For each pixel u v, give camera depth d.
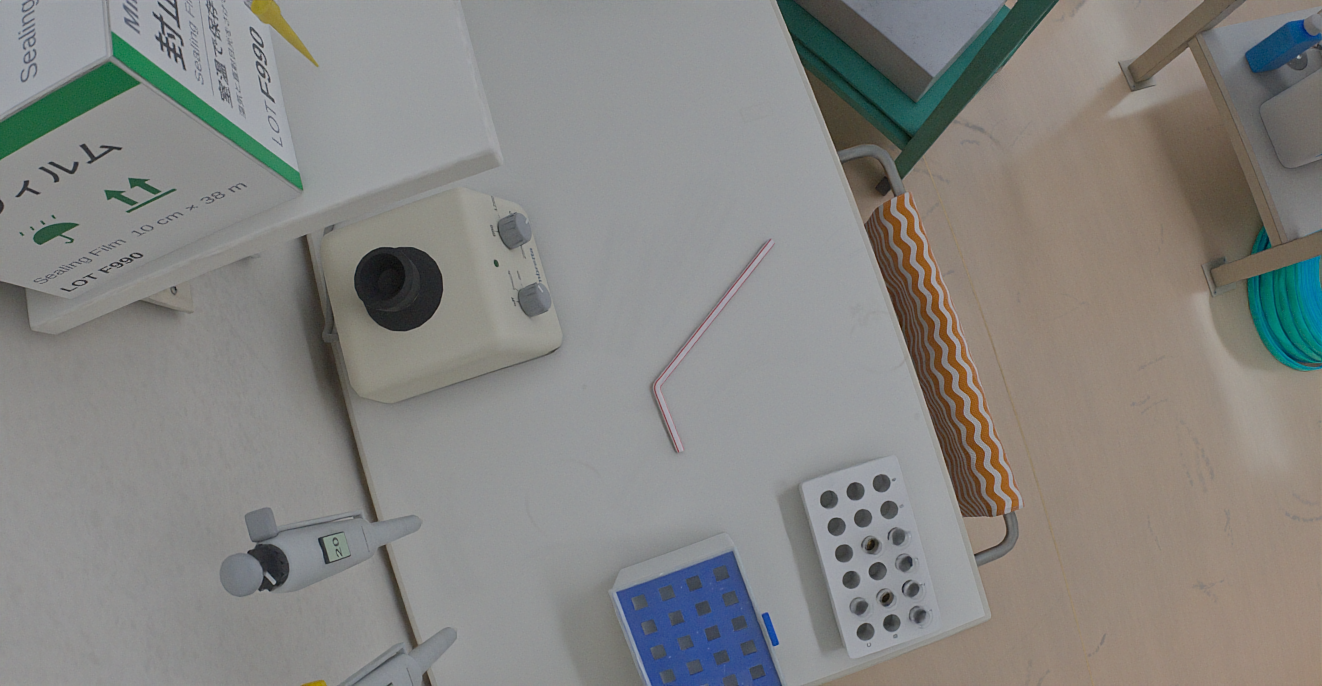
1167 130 1.502
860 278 0.638
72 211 0.220
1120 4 1.539
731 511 0.614
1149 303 1.454
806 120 0.655
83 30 0.166
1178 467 1.413
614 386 0.626
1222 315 1.453
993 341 1.442
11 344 0.273
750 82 0.659
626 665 0.598
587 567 0.608
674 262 0.639
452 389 0.624
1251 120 1.247
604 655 0.599
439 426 0.620
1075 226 1.472
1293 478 1.411
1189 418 1.426
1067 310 1.451
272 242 0.293
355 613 0.532
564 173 0.647
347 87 0.289
